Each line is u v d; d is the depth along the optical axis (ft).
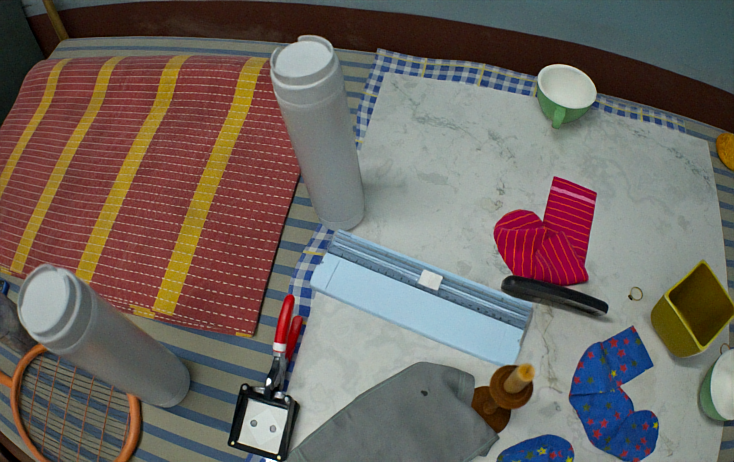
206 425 1.787
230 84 2.564
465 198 2.237
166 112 2.572
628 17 2.325
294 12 2.920
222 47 2.849
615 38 2.477
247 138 2.443
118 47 2.955
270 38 3.154
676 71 2.500
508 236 2.072
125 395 1.843
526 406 1.774
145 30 3.283
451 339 1.887
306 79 1.431
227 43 2.865
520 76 2.620
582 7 2.380
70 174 2.405
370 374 1.867
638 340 1.859
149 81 2.626
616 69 2.660
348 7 2.804
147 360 1.502
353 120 2.498
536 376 1.829
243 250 2.131
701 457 1.570
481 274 2.052
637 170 2.284
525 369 1.242
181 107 2.577
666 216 2.148
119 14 3.166
